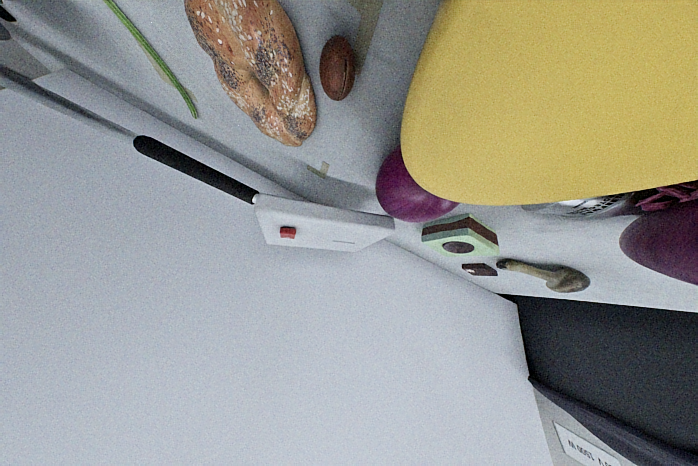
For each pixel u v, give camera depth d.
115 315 0.209
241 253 0.252
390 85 0.133
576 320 0.333
